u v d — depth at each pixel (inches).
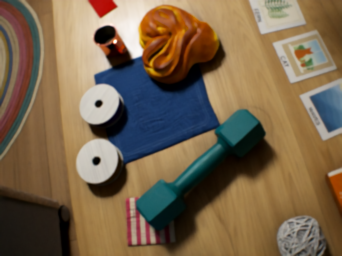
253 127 18.90
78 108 24.34
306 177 19.34
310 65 21.47
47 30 67.69
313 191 18.99
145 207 18.72
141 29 23.38
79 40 26.46
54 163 57.04
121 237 20.60
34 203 44.53
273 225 18.89
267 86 21.72
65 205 54.08
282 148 20.22
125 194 21.46
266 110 21.21
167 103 22.84
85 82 24.95
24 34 68.70
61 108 24.69
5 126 61.80
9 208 38.96
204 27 22.28
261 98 21.54
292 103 20.98
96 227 21.16
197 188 20.59
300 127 20.38
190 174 19.26
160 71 22.30
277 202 19.26
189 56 22.09
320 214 18.48
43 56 65.34
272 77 21.84
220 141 19.53
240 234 19.14
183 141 21.76
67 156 23.27
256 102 21.53
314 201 18.80
